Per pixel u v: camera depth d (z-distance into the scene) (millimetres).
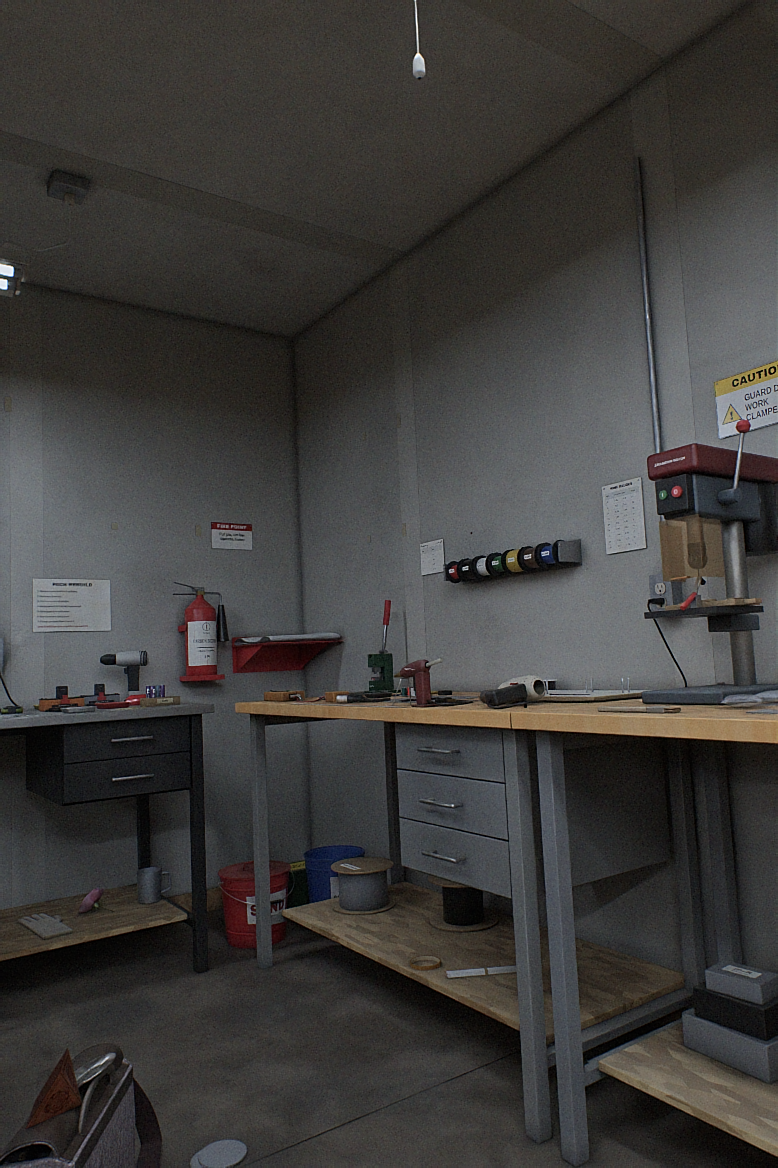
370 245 3187
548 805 1717
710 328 2143
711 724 1362
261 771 2873
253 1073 2085
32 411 3321
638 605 2319
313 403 3871
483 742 1894
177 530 3617
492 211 2851
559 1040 1682
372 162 2660
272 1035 2295
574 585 2516
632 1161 1653
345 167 2680
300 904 3435
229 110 2381
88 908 2923
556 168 2604
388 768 3194
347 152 2602
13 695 3174
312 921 2717
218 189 2770
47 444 3342
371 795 3419
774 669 1986
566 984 1676
